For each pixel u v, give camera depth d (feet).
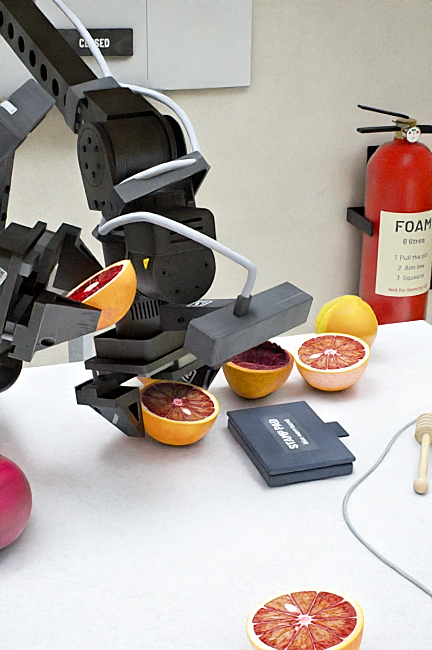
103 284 2.603
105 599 2.433
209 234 2.783
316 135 7.379
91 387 2.956
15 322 2.544
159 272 2.754
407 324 3.963
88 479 2.919
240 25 6.886
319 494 2.858
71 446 3.089
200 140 7.134
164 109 6.981
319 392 3.429
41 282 2.590
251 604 2.420
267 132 7.260
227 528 2.704
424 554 2.606
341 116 7.385
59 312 2.482
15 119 2.361
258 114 7.193
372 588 2.479
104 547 2.623
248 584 2.489
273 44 7.049
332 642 2.093
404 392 3.434
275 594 2.275
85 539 2.654
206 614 2.386
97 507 2.790
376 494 2.860
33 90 2.600
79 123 3.059
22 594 2.447
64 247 2.751
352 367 3.328
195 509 2.785
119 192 2.811
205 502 2.816
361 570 2.544
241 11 6.855
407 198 7.159
